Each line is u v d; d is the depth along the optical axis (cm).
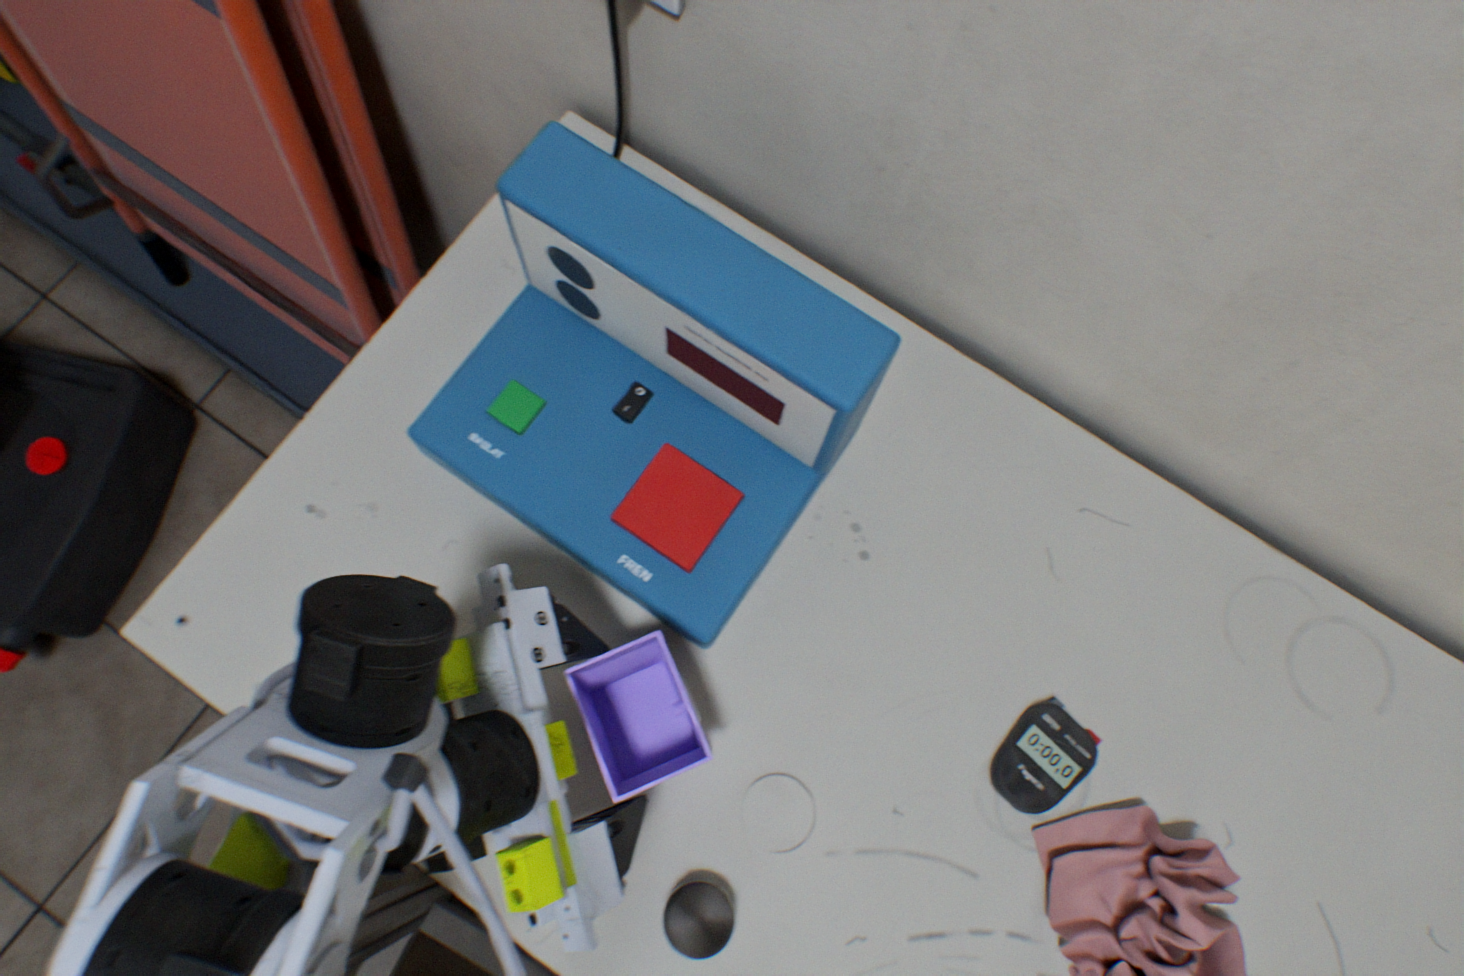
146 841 33.3
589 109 79.1
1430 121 39.3
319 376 150.6
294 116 82.5
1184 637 67.6
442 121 99.0
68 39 101.1
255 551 68.2
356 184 99.9
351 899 33.5
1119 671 66.9
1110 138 49.5
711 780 64.4
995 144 54.8
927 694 66.2
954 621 67.7
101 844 131.7
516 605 49.7
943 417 71.9
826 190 68.5
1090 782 64.8
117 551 135.7
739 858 63.1
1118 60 45.4
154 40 88.4
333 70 84.0
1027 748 63.5
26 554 125.3
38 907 129.6
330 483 69.7
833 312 55.4
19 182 159.2
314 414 71.1
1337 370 53.3
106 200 133.5
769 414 61.1
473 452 65.8
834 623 67.5
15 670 138.0
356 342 124.5
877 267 72.8
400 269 111.5
